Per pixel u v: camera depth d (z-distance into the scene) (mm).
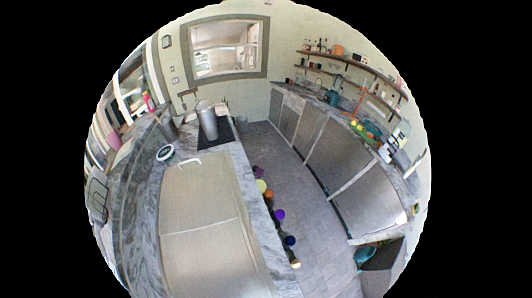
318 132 1135
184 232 258
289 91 1324
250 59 1667
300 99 1204
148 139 386
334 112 884
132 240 169
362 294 407
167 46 458
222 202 314
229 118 644
